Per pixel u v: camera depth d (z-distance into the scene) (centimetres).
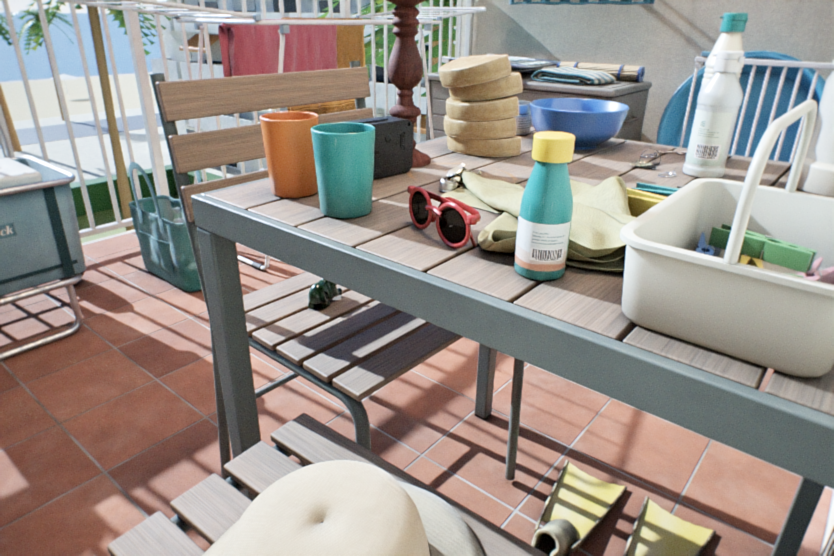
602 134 89.4
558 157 42.5
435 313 47.1
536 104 98.2
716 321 35.7
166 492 120.4
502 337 43.2
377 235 55.7
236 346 75.0
